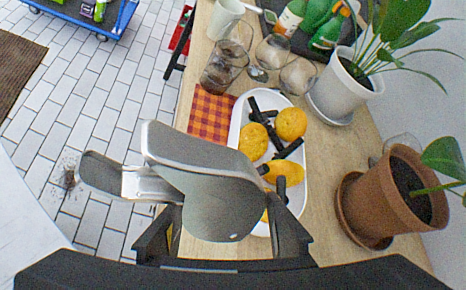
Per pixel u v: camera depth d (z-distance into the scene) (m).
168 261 0.054
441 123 0.377
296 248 0.055
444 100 0.392
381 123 0.549
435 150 0.197
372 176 0.311
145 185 0.102
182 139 0.096
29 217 0.233
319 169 0.412
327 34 0.732
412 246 0.276
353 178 0.396
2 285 0.157
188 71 0.553
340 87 0.493
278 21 0.755
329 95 0.520
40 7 1.547
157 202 0.093
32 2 1.553
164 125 0.097
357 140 0.500
